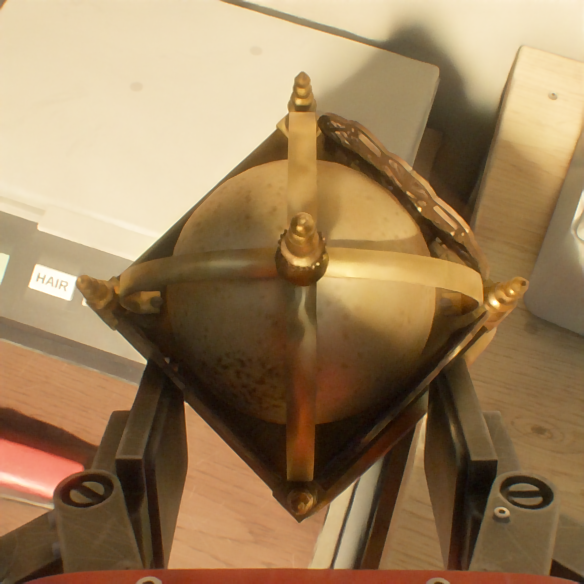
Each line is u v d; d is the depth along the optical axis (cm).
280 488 20.1
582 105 79.5
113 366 72.8
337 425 20.4
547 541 13.9
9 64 72.5
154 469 15.8
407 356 17.6
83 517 14.5
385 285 16.6
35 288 68.0
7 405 74.8
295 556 70.6
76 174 67.3
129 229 65.5
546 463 60.8
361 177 17.8
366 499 129.1
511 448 17.1
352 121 18.4
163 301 20.9
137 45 75.1
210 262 16.1
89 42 74.7
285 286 16.1
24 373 76.5
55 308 68.3
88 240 64.7
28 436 73.6
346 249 15.8
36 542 14.7
